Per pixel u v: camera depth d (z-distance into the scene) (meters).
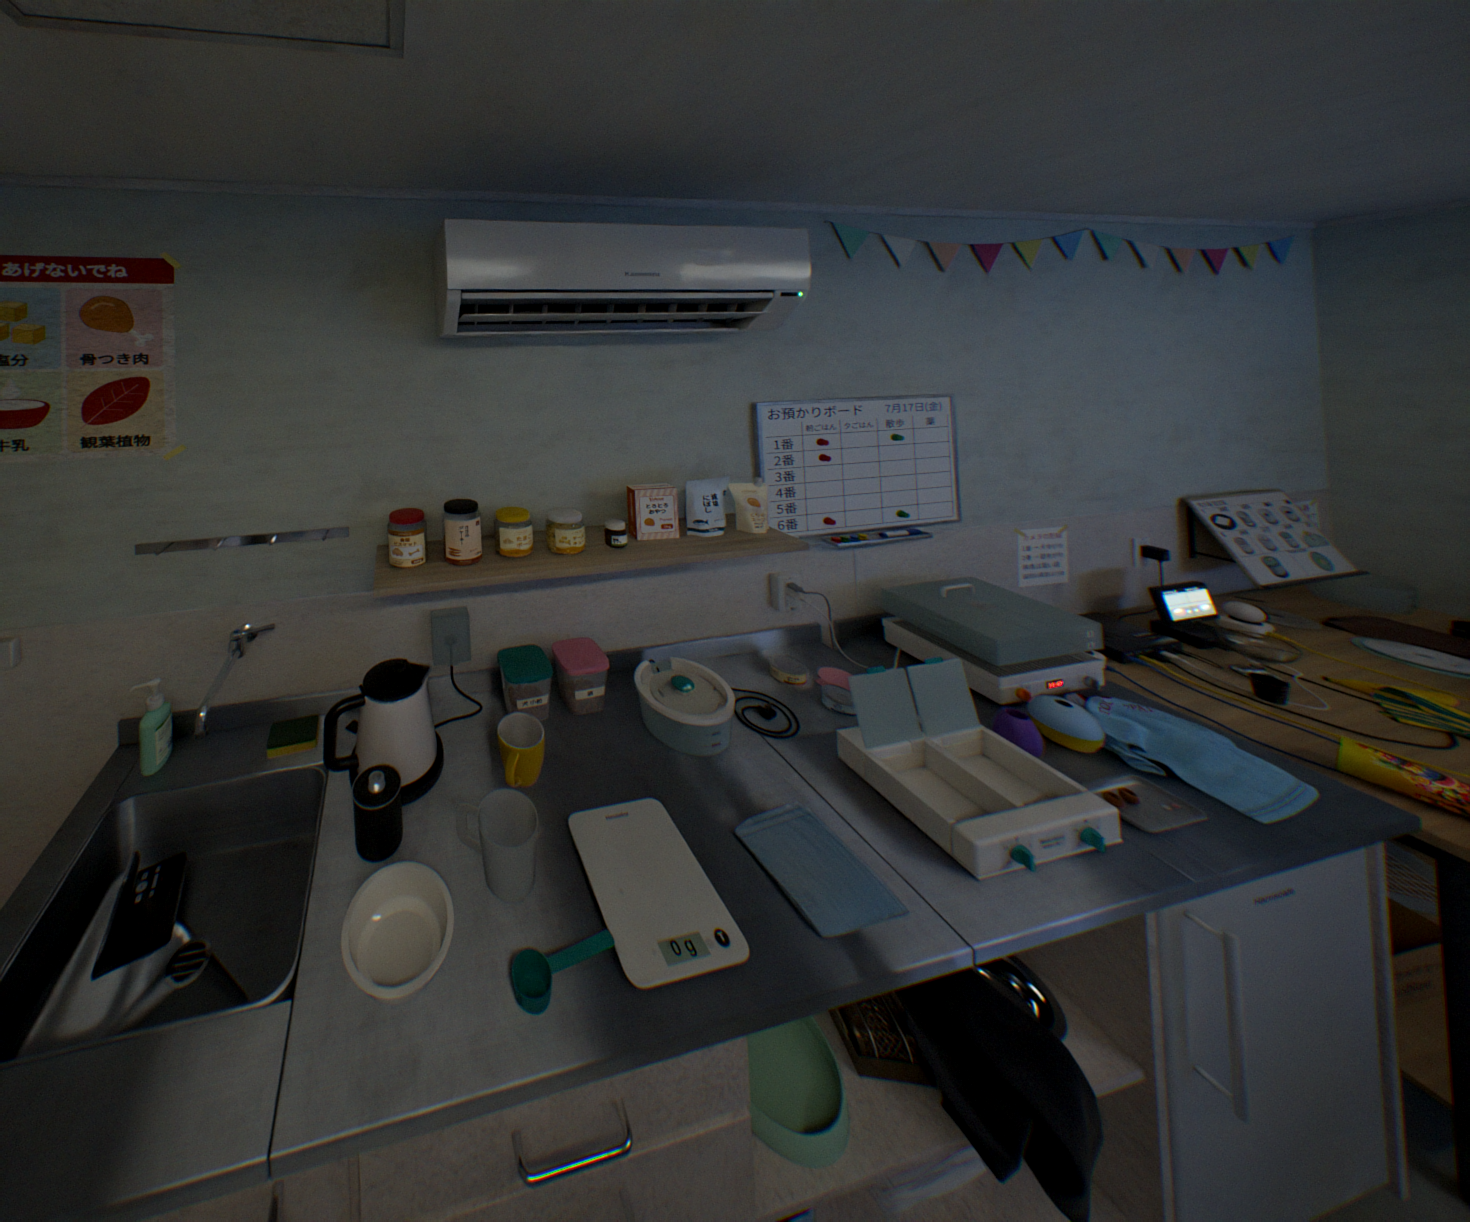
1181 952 0.691
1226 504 1.473
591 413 1.156
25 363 0.949
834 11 0.557
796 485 1.231
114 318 0.979
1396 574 1.501
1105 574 1.426
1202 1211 0.688
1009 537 1.367
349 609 1.049
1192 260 1.515
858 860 0.691
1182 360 1.499
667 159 0.960
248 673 1.011
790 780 0.833
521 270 0.889
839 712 0.982
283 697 1.013
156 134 0.805
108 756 0.962
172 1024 0.543
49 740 0.945
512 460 1.119
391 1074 0.500
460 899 0.662
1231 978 0.654
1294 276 1.596
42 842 0.939
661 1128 0.528
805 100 0.751
